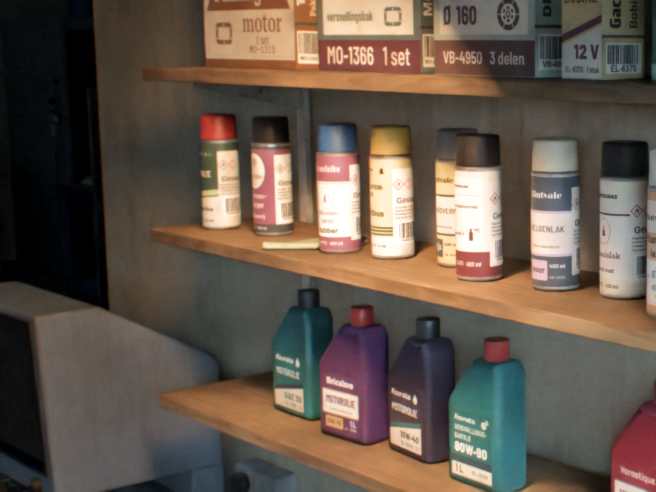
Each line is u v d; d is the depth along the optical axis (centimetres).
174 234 225.8
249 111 252.1
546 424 201.7
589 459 195.8
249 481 257.2
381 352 206.2
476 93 166.7
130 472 251.2
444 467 196.1
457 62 181.2
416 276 185.3
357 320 205.3
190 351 257.7
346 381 206.6
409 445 199.6
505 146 201.7
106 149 295.9
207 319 271.7
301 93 236.6
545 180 171.9
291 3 209.7
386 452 203.1
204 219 229.6
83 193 883.1
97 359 244.2
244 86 228.7
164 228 231.7
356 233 205.2
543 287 174.1
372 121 224.9
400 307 224.8
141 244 288.8
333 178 202.3
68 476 242.5
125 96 286.9
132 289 294.0
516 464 184.7
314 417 219.5
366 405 205.1
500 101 201.5
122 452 249.6
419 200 218.0
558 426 199.8
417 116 216.1
